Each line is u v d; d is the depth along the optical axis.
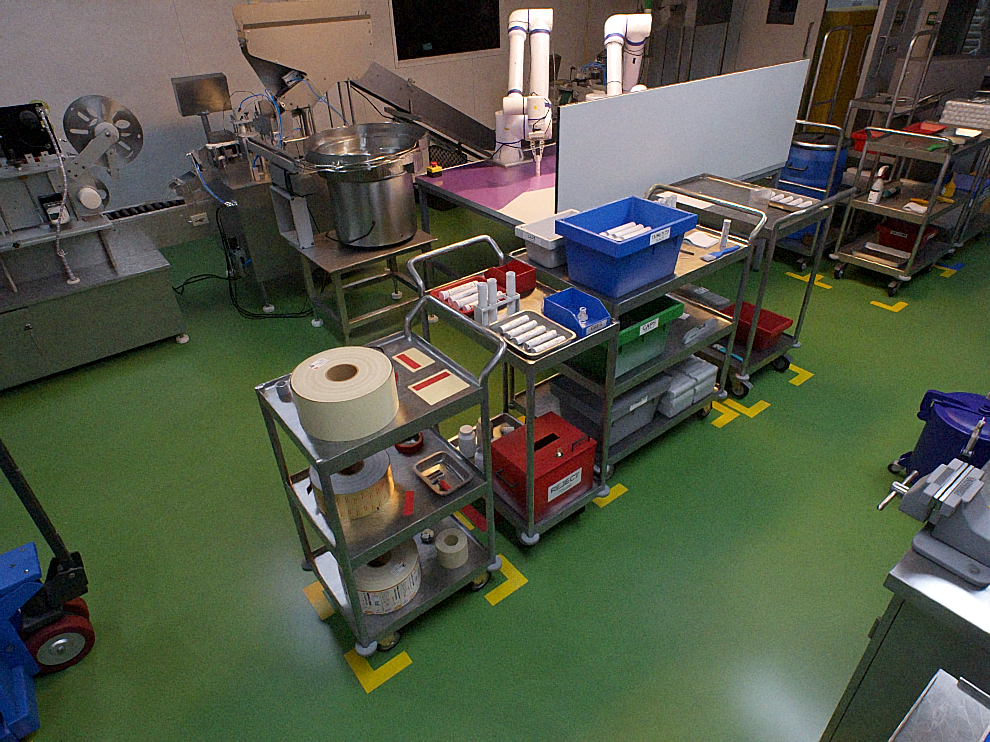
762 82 3.356
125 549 2.368
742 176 3.631
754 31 6.685
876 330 3.554
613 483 2.586
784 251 4.523
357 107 5.591
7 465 1.665
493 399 3.106
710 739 1.734
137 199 4.818
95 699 1.882
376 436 1.539
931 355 3.321
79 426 3.022
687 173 3.299
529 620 2.062
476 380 1.711
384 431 1.554
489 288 1.928
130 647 2.023
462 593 2.158
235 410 3.093
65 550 1.865
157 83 4.584
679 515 2.428
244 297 4.155
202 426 2.993
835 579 2.161
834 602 2.085
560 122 2.631
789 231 2.609
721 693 1.840
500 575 2.217
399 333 1.934
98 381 3.351
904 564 1.150
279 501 2.557
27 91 4.153
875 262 3.925
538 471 2.091
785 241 4.246
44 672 1.960
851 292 3.955
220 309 4.019
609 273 2.069
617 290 2.098
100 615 2.128
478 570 2.028
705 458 2.697
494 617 2.076
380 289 4.195
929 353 3.338
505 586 2.177
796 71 3.502
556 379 2.548
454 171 3.863
